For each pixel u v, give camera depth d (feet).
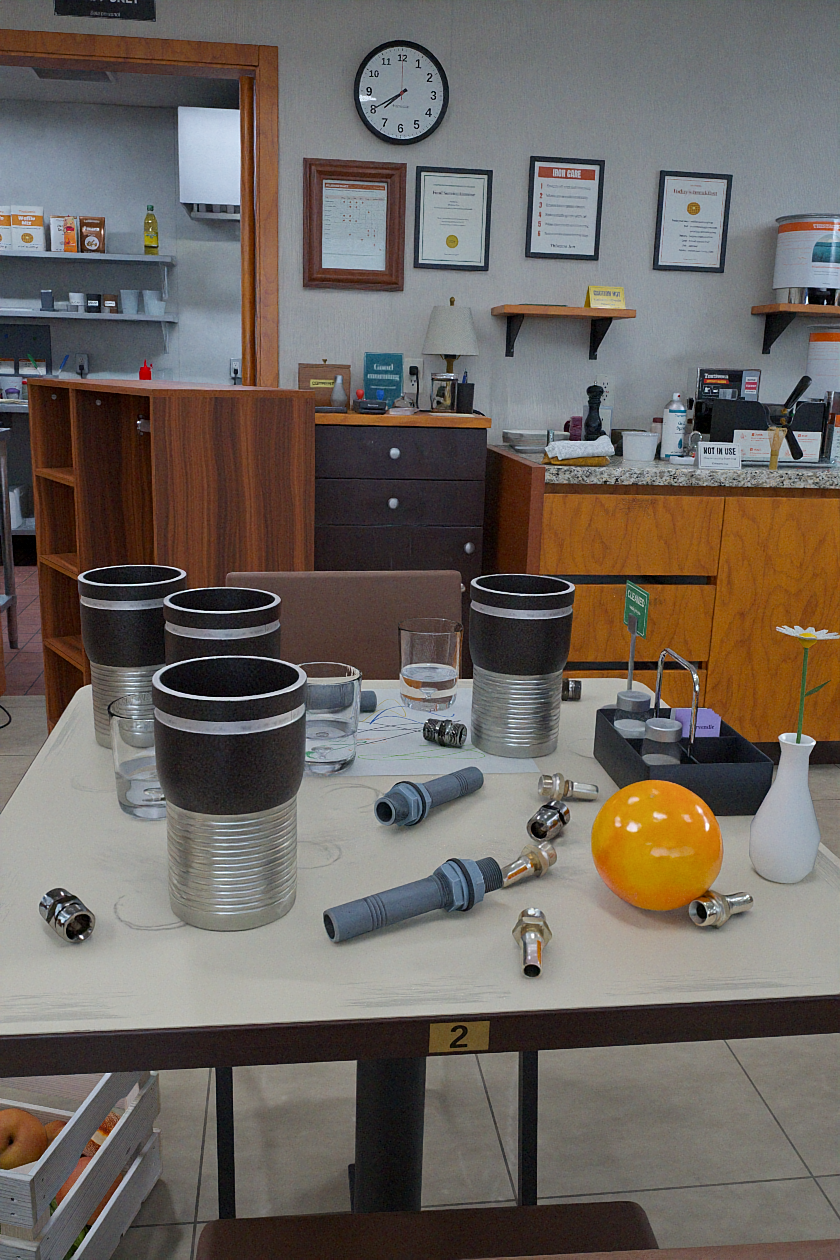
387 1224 2.902
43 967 2.385
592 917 2.683
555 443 9.465
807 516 9.717
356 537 10.359
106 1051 2.175
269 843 2.545
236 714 2.397
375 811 3.112
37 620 15.423
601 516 9.470
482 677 3.752
